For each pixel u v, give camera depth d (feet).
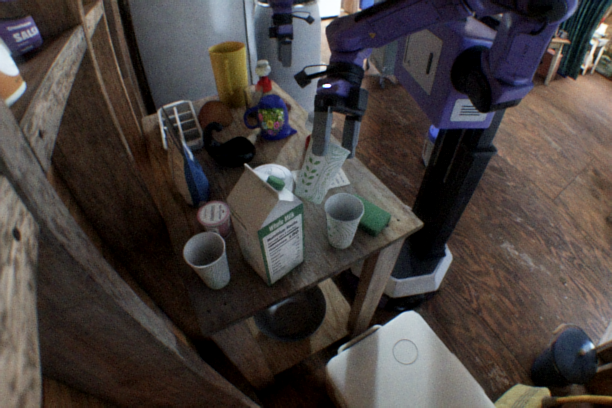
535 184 6.633
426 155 6.810
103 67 2.344
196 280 2.025
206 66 6.033
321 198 1.829
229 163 2.677
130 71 4.658
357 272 4.307
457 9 1.152
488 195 6.335
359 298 3.243
